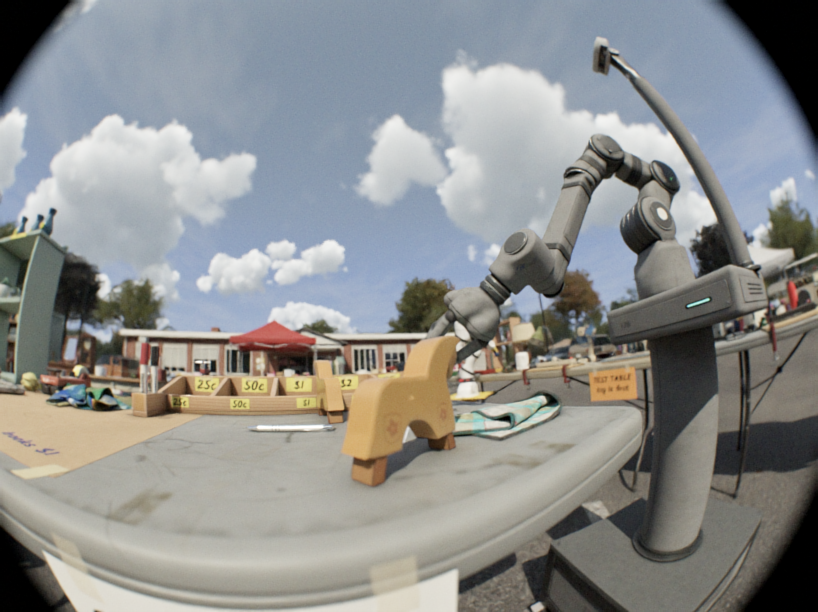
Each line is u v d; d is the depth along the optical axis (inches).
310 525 4.45
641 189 18.62
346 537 4.07
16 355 8.32
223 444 10.27
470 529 4.50
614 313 18.26
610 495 36.66
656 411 15.13
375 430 7.08
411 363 10.14
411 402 8.46
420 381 9.02
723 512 7.59
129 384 77.81
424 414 8.84
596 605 9.08
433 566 4.02
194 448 8.89
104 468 4.21
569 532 30.39
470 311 17.47
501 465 7.31
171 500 4.16
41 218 13.37
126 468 4.91
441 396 9.81
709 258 635.79
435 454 9.40
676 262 13.50
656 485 12.89
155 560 2.06
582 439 7.88
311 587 3.06
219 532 3.51
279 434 13.45
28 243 11.22
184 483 5.34
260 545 3.42
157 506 3.64
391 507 5.39
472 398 71.33
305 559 3.33
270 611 2.53
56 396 8.86
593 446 6.99
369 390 7.79
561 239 17.45
